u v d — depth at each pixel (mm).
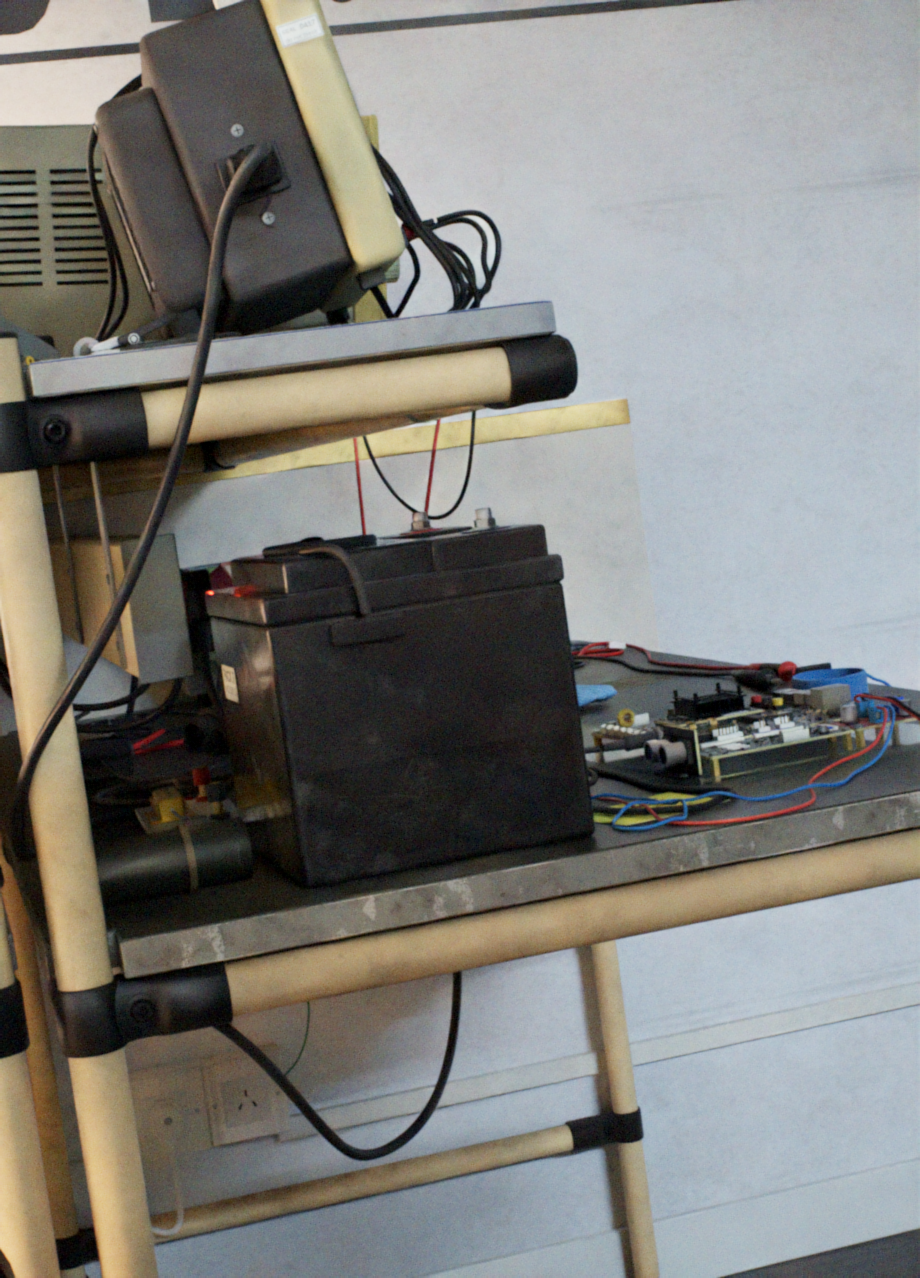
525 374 1103
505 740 1152
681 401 2414
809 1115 2489
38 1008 2213
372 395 1086
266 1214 2282
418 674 1137
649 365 2402
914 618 2497
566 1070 2399
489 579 1145
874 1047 2506
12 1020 1053
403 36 2317
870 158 2460
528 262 2362
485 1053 2386
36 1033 2211
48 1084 2218
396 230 1103
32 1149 1062
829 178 2448
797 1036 2481
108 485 2253
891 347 2476
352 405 1085
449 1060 1411
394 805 1136
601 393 2390
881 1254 2457
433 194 2332
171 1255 2307
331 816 1127
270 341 1072
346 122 1095
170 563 1377
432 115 2328
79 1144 2277
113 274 1254
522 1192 2404
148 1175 2297
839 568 2470
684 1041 2433
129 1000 1072
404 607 1135
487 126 2344
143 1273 1076
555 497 2378
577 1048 2414
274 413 1075
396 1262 2370
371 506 2326
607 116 2378
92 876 1065
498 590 1148
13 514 1043
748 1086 2468
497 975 2386
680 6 2395
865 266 2464
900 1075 2516
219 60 1093
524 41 2351
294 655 1119
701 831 1142
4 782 1785
